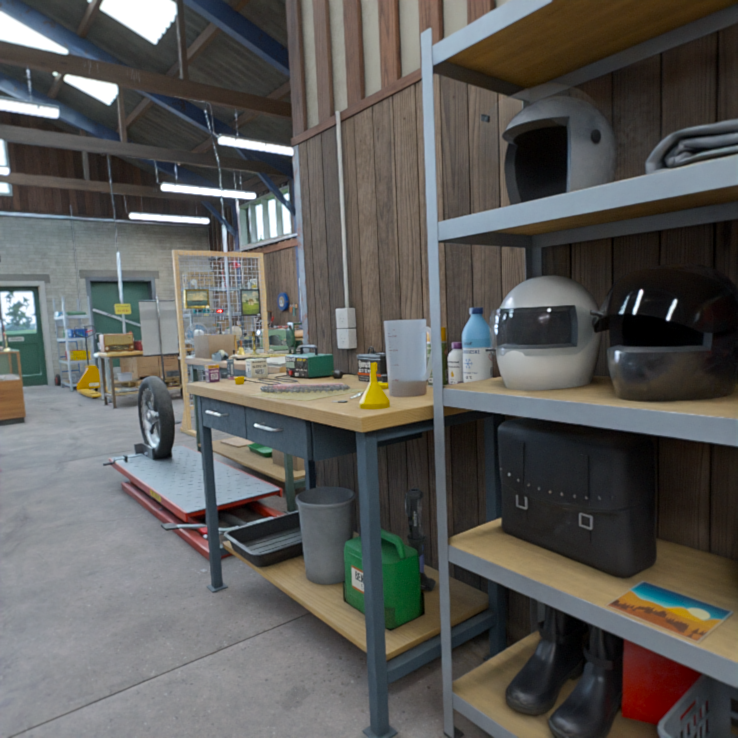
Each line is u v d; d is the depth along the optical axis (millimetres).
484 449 1900
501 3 1716
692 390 1070
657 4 1182
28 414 7811
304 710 1661
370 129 2207
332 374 2378
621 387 1111
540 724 1372
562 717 1318
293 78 2616
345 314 2384
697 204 1247
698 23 1254
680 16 1236
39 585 2552
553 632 1492
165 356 10472
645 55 1350
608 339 1511
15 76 9818
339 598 1910
